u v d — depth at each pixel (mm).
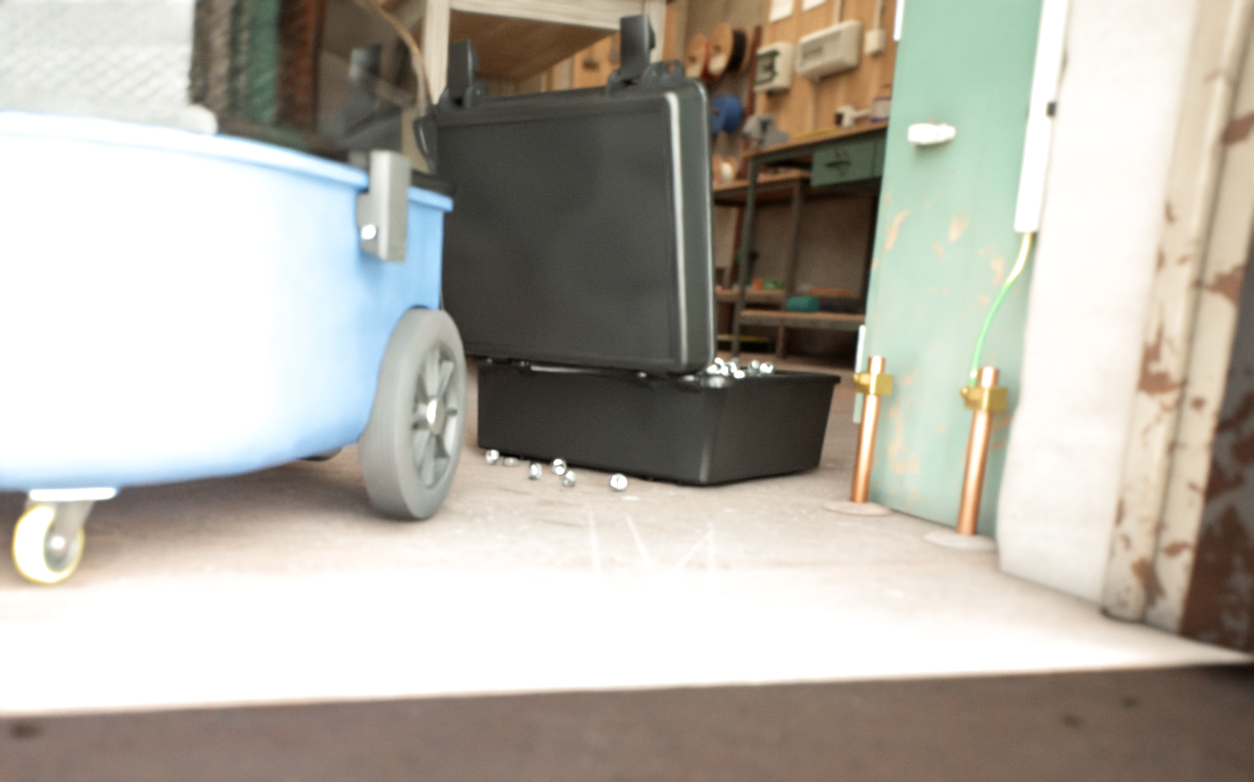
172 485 1024
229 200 623
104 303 584
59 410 585
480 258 1197
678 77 1015
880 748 477
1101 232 748
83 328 581
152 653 549
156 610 623
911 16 1060
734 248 6364
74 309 577
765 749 469
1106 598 717
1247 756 489
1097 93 750
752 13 6234
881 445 1109
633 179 1041
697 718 500
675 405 1156
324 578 712
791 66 5757
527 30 2932
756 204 6152
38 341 573
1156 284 678
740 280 4906
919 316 1054
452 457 953
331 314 740
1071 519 778
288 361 691
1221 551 604
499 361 1278
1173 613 684
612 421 1210
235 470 697
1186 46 686
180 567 722
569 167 1083
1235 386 594
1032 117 880
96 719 463
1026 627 687
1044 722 520
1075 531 775
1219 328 652
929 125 1038
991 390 907
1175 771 468
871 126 3967
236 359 646
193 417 631
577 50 3129
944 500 1022
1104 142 744
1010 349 942
